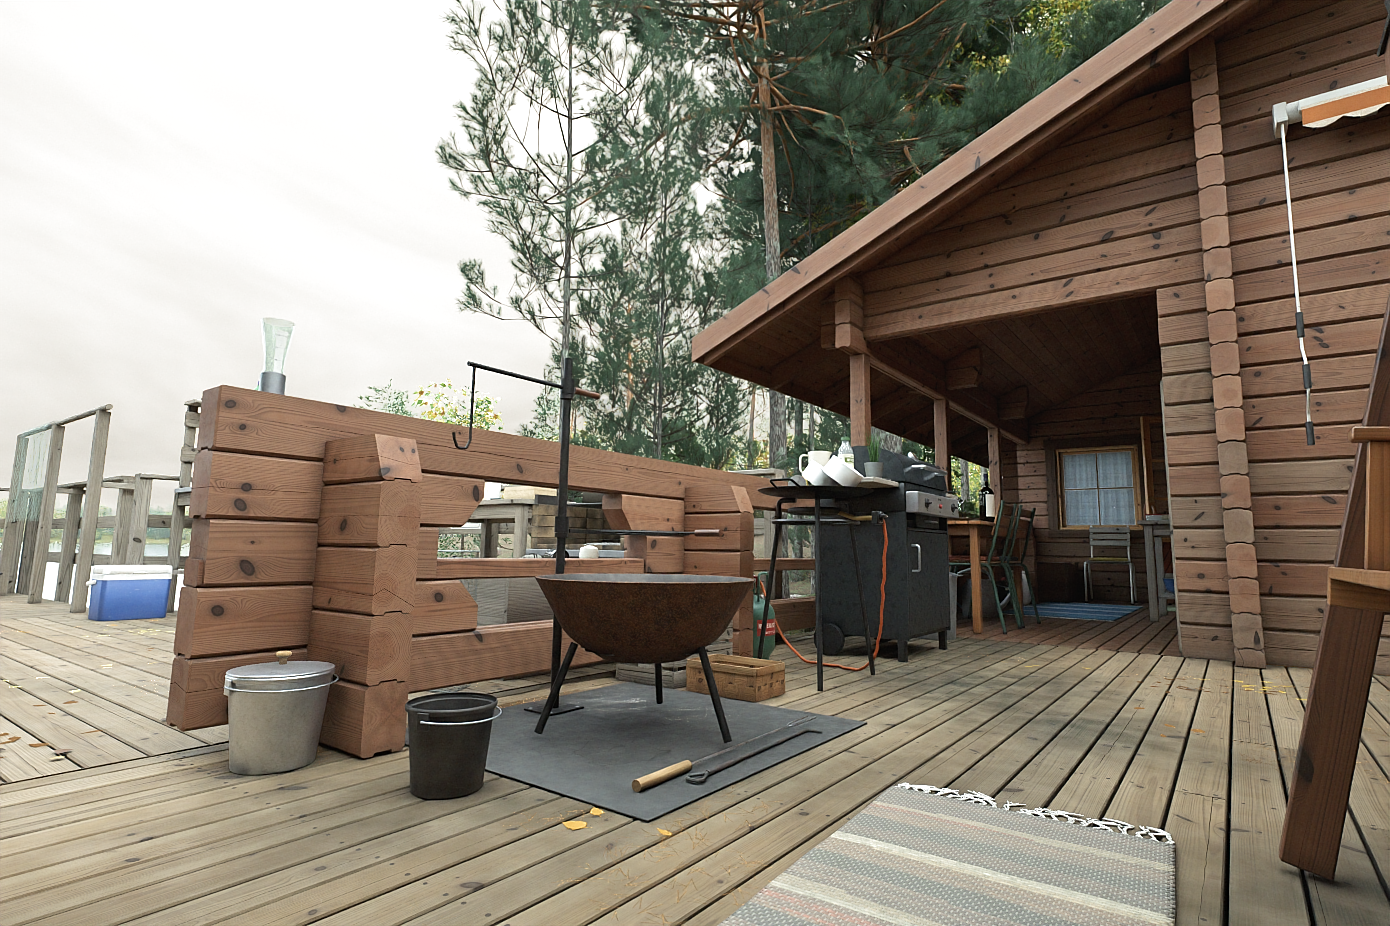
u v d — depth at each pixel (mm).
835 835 1261
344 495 1858
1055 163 4341
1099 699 2546
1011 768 1701
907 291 4818
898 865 1147
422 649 2143
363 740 1682
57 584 5993
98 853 1178
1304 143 3637
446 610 2216
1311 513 3458
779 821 1340
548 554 3090
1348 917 1034
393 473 1788
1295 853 1160
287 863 1138
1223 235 3611
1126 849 1231
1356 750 1132
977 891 1065
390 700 1741
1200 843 1285
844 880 1091
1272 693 2741
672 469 3164
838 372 6495
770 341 5556
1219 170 3654
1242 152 3801
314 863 1140
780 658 3362
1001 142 4030
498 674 2355
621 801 1415
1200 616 3668
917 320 4752
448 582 2231
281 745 1580
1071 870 1143
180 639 1722
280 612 1834
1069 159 4296
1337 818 1135
